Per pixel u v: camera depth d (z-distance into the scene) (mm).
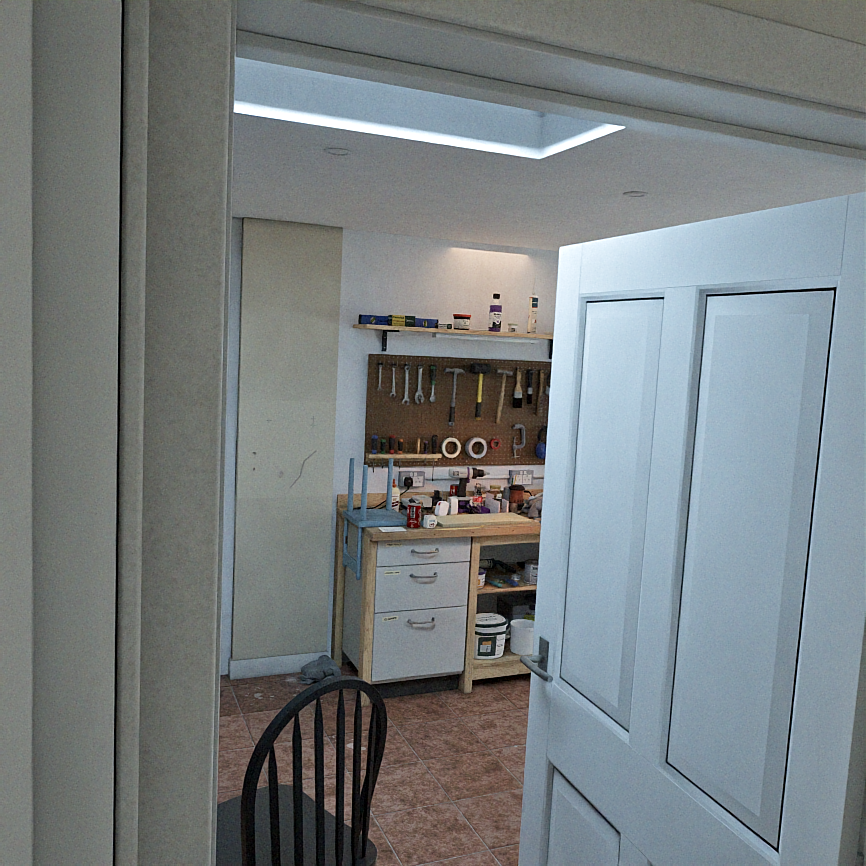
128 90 531
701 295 1485
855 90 800
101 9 514
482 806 3194
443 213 3593
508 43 673
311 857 2113
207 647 620
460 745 3670
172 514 598
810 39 771
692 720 1493
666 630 1561
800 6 783
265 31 669
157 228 571
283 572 4293
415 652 4079
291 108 2170
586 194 2986
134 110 533
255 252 4043
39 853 560
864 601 1146
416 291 4453
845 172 2434
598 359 1800
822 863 1209
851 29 811
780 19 776
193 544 607
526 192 3007
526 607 4691
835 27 803
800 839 1249
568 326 1914
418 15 636
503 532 4126
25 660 531
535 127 2447
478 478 4709
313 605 4378
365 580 3950
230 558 4237
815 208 1235
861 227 1157
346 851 2145
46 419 529
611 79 743
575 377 1888
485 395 4659
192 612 612
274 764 1892
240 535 4182
